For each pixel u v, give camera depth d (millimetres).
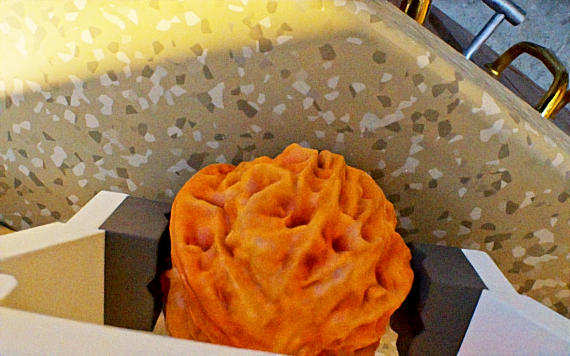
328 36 76
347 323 62
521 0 860
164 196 97
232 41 79
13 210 106
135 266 71
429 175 87
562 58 902
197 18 77
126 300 73
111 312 74
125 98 87
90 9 79
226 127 87
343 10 74
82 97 88
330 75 80
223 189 74
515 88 468
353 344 66
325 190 65
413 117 81
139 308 74
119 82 85
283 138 87
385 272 68
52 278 63
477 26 897
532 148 81
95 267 69
